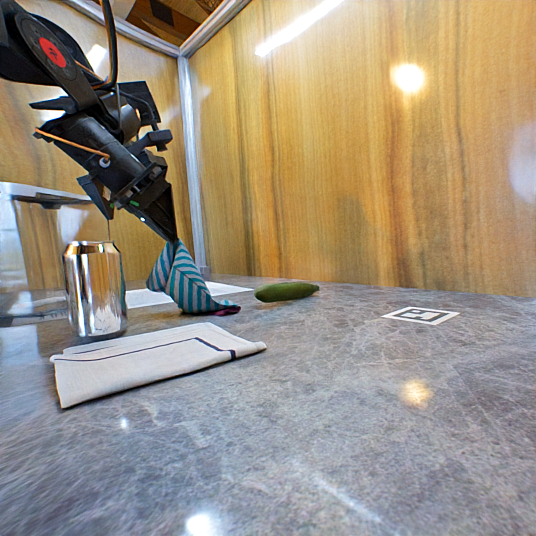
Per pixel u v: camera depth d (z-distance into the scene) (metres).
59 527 0.152
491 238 0.608
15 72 0.417
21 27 0.398
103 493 0.163
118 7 1.087
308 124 0.886
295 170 0.939
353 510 0.143
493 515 0.139
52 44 0.420
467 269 0.643
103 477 0.173
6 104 0.975
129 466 0.179
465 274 0.647
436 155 0.660
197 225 1.324
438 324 0.428
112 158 0.475
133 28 1.146
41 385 0.296
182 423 0.219
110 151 0.474
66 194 0.634
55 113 1.029
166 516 0.146
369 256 0.796
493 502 0.145
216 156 1.211
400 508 0.143
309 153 0.895
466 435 0.192
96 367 0.316
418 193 0.694
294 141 0.929
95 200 0.632
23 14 0.404
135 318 0.549
